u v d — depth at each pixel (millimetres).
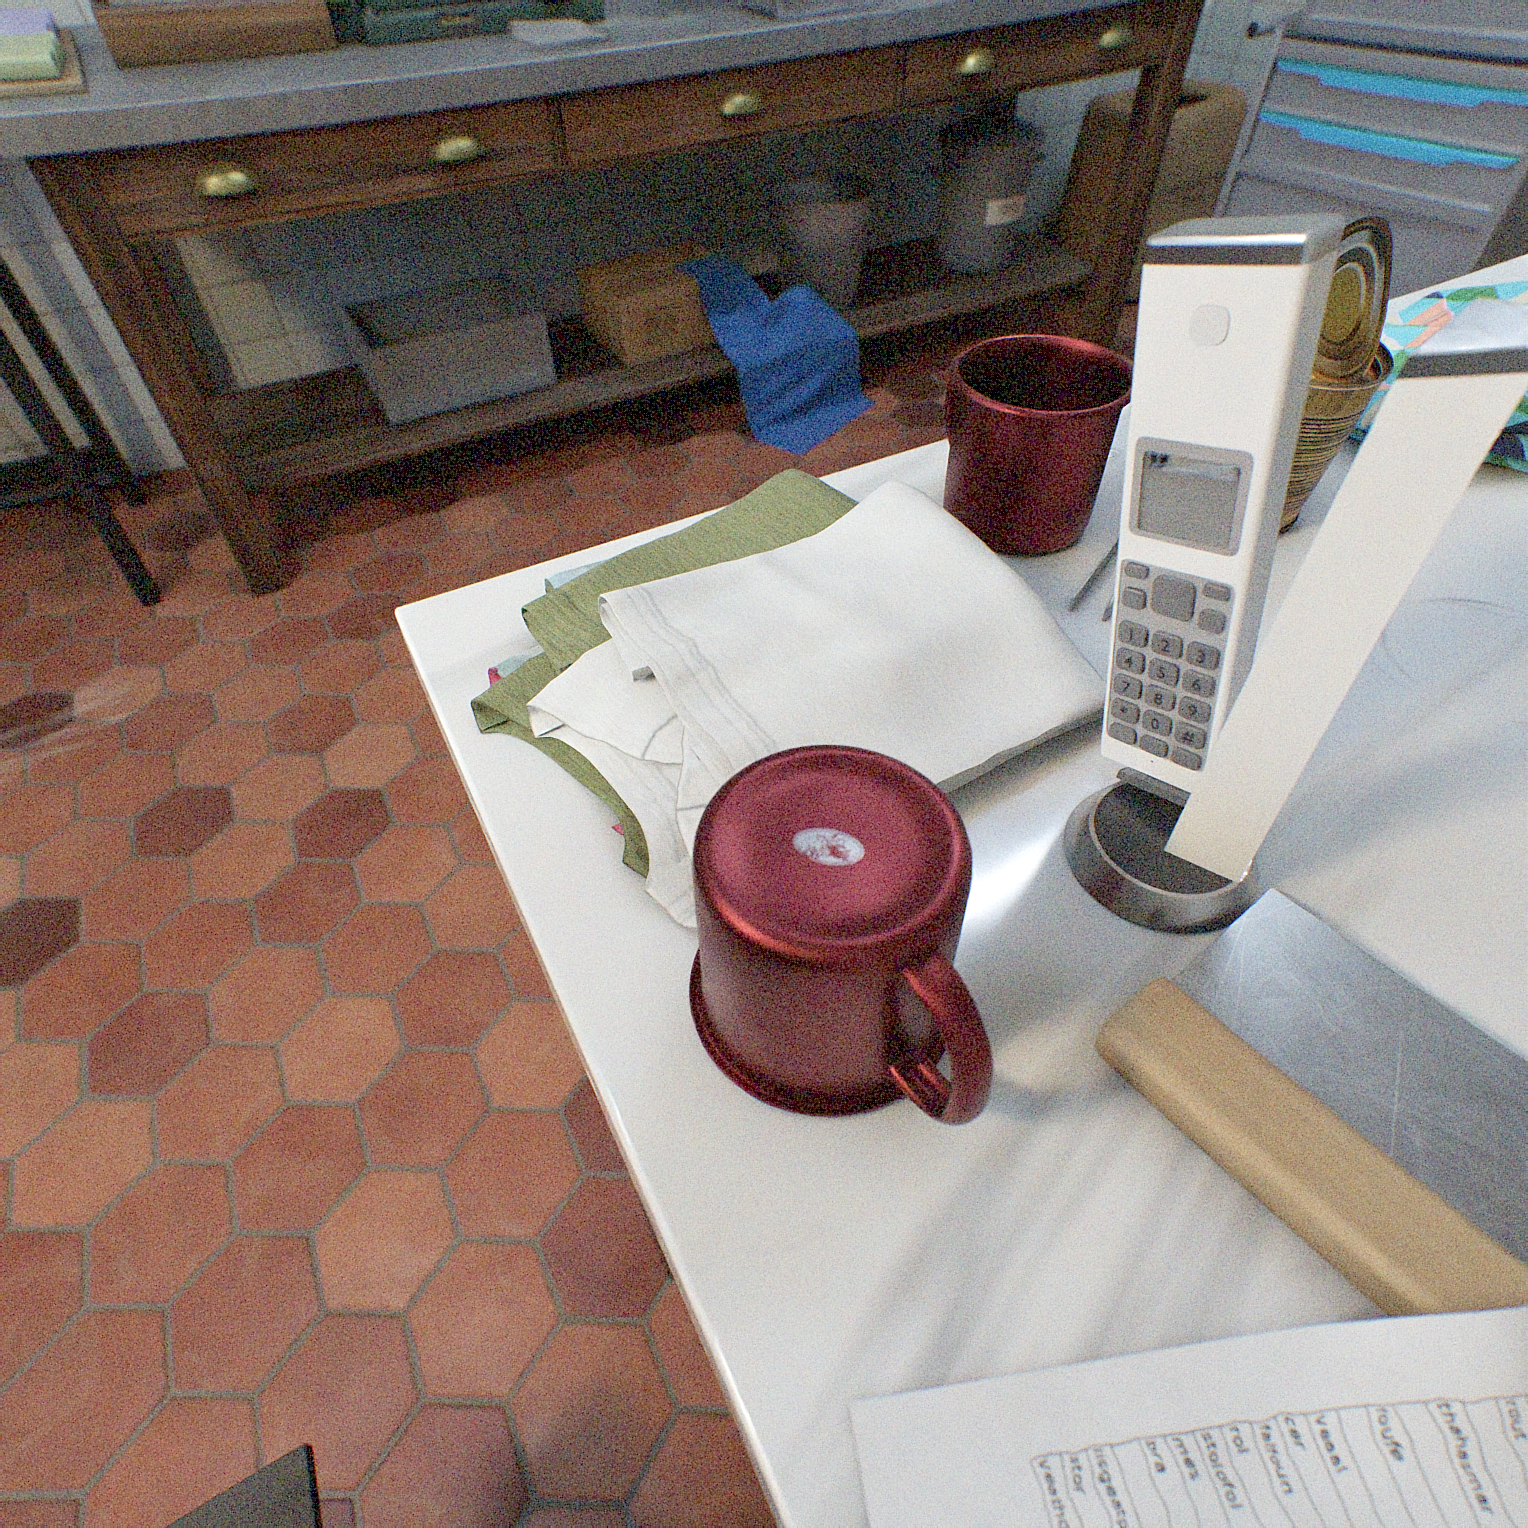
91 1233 1126
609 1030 304
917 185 2864
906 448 2369
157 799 1611
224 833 1551
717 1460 954
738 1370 238
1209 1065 271
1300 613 252
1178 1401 230
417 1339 1037
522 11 1771
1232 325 246
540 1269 1082
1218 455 265
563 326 2461
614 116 1745
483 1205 1132
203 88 1491
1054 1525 215
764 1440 228
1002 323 2886
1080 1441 226
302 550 2127
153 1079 1257
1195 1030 279
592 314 2338
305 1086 1244
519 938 1394
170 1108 1228
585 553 492
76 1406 1009
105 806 1600
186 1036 1298
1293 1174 250
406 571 2057
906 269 2675
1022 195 2515
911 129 2743
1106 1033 282
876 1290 249
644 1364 1014
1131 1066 278
